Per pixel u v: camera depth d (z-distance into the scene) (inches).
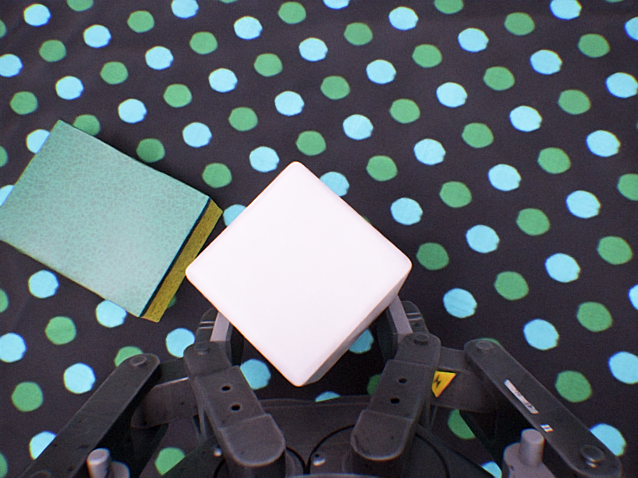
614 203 9.46
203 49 10.70
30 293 9.81
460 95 10.11
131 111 10.50
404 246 9.54
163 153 10.26
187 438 9.06
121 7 11.05
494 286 9.28
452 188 9.72
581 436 5.16
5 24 11.14
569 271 9.25
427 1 10.60
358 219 5.81
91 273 8.85
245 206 9.91
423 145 9.94
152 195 9.07
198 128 10.33
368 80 10.31
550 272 9.27
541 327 9.07
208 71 10.59
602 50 10.12
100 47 10.87
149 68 10.69
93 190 9.16
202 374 6.28
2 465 9.16
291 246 5.78
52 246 8.99
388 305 7.85
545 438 5.14
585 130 9.79
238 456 4.61
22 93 10.75
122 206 9.06
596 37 10.19
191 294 9.60
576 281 9.20
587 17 10.29
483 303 9.23
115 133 10.42
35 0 11.22
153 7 11.00
